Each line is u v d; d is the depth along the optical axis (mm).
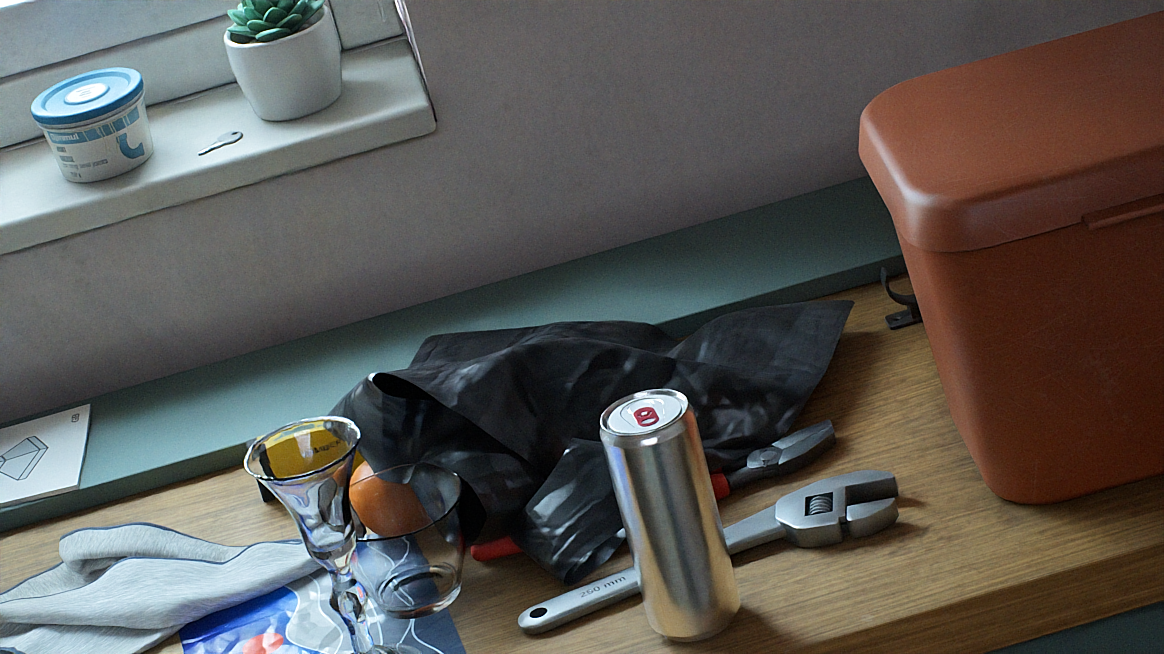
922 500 1975
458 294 2373
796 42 2370
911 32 2381
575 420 2060
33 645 2063
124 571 2090
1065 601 1873
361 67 2421
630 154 2387
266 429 2248
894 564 1916
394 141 2328
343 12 2444
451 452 2012
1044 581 1865
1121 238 1845
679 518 1849
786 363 2128
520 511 2006
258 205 2359
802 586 1918
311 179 2356
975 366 1889
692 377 2078
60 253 2350
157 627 2044
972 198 1824
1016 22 2390
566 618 1941
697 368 2085
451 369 2066
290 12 2335
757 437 2077
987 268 1844
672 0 2342
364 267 2392
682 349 2181
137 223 2350
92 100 2330
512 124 2363
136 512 2217
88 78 2375
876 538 1948
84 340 2382
